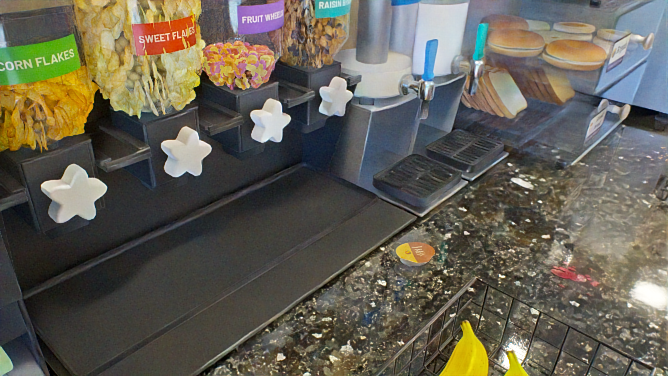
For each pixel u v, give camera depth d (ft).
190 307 2.013
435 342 1.962
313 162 2.996
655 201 2.915
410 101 3.033
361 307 2.110
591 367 1.883
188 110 1.910
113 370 1.758
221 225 2.494
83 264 2.172
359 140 2.762
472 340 1.801
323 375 1.813
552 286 2.261
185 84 1.866
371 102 2.680
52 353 1.811
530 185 3.022
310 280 2.187
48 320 1.930
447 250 2.459
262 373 1.812
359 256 2.341
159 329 1.871
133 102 1.774
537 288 2.246
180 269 2.206
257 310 2.025
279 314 2.019
